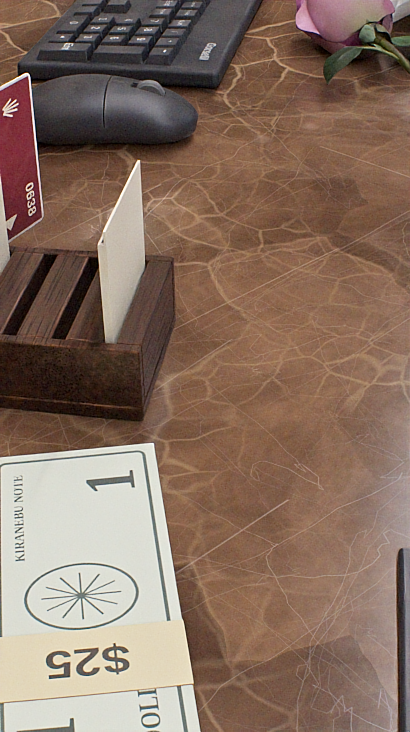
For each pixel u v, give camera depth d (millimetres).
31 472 449
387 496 443
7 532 422
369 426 477
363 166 666
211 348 523
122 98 669
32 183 604
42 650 376
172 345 526
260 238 601
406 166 666
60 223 618
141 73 756
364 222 613
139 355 462
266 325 537
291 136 699
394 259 582
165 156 680
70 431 478
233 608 399
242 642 387
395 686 369
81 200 638
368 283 565
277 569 414
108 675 368
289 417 483
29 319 481
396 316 541
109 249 447
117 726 352
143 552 413
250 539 426
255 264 580
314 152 681
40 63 767
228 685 372
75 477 446
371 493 445
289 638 388
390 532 427
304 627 391
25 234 610
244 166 667
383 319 539
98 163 675
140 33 787
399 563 409
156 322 491
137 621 387
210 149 686
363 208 625
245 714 362
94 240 603
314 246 593
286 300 554
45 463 453
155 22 804
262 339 528
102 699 360
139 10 847
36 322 479
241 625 393
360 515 435
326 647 384
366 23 768
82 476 447
